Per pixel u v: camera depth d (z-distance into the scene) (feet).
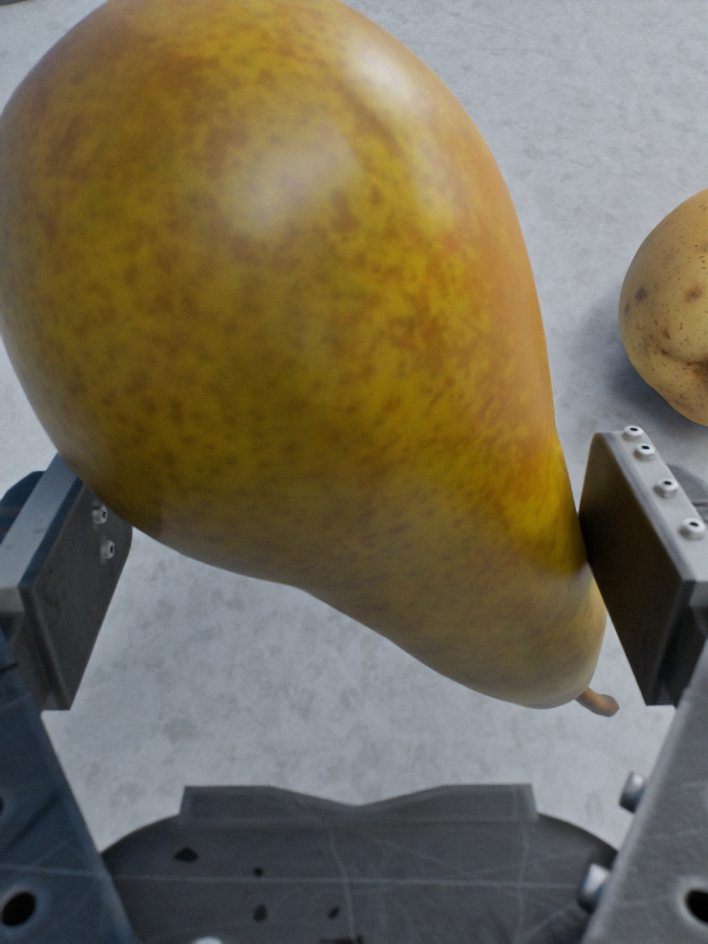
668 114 1.096
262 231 0.235
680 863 0.178
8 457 0.941
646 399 0.910
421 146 0.256
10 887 0.176
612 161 1.067
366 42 0.264
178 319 0.241
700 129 1.079
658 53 1.148
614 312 0.964
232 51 0.241
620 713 0.766
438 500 0.302
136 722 0.798
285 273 0.237
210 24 0.246
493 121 1.115
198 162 0.234
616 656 0.790
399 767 0.761
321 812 0.215
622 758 0.749
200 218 0.234
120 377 0.253
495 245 0.279
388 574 0.328
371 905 0.190
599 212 1.031
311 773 0.765
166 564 0.868
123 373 0.251
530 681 0.419
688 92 1.110
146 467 0.272
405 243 0.249
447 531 0.316
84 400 0.264
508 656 0.395
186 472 0.269
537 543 0.353
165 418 0.256
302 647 0.818
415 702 0.785
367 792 0.753
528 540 0.347
